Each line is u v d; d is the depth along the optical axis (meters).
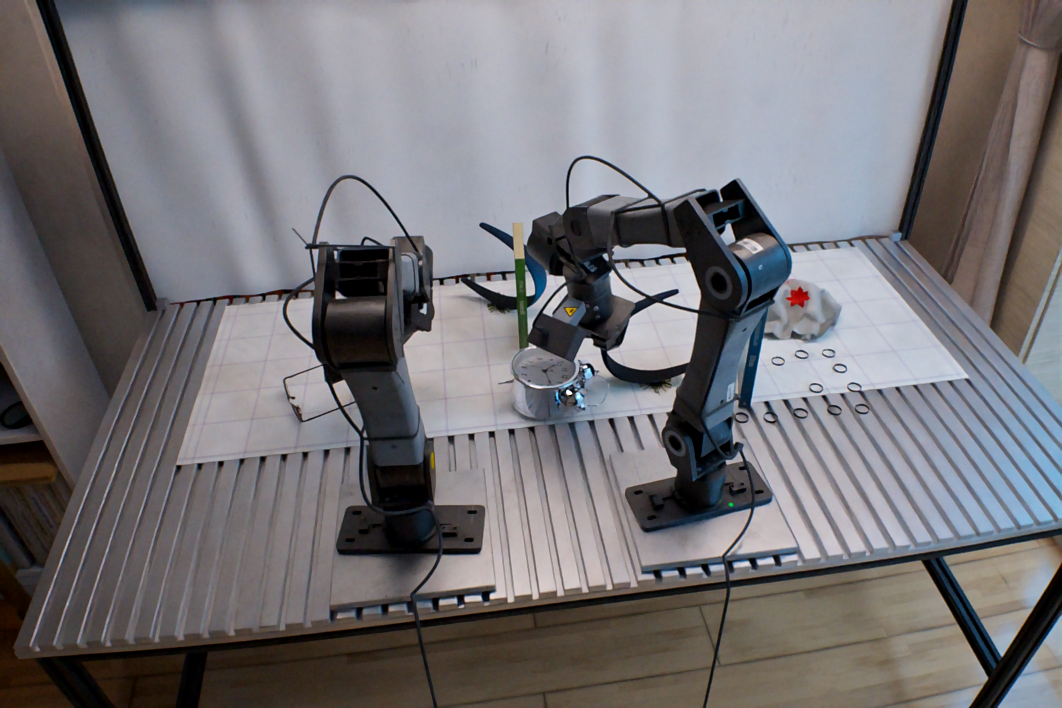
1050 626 1.259
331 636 1.007
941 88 1.435
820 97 1.451
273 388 1.323
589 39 1.338
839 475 1.128
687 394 0.967
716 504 1.056
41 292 1.578
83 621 0.969
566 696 1.625
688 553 1.015
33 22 1.359
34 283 1.552
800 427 1.222
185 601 1.000
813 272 1.551
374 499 0.993
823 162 1.532
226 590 1.006
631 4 1.308
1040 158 1.537
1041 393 1.248
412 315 1.067
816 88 1.441
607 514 1.085
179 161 1.374
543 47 1.334
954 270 1.706
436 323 1.457
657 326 1.427
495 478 1.161
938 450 1.159
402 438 0.917
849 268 1.559
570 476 1.143
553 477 1.143
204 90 1.312
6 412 1.591
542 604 1.004
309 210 1.464
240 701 1.632
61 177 1.541
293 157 1.400
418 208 1.489
